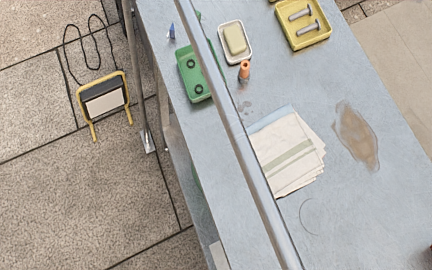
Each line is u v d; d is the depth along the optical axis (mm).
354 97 1211
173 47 1291
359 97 1210
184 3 669
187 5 667
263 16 1324
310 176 1119
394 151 1148
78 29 2323
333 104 1204
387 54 2213
